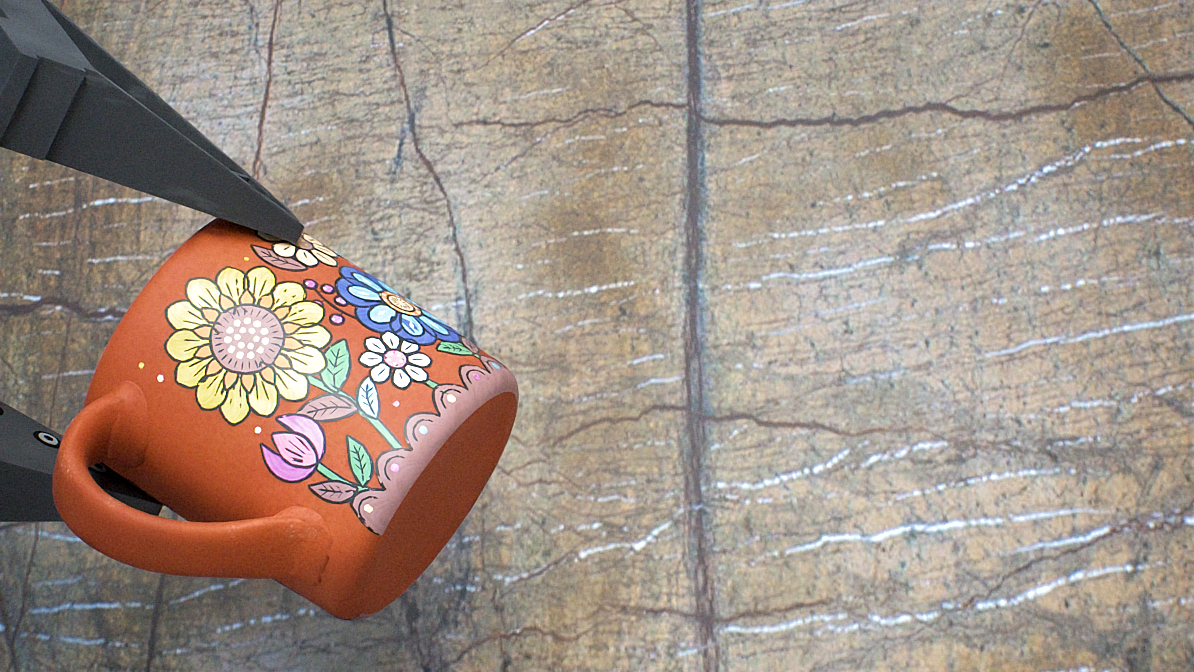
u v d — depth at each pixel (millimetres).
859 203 886
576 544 823
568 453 845
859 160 897
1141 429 811
